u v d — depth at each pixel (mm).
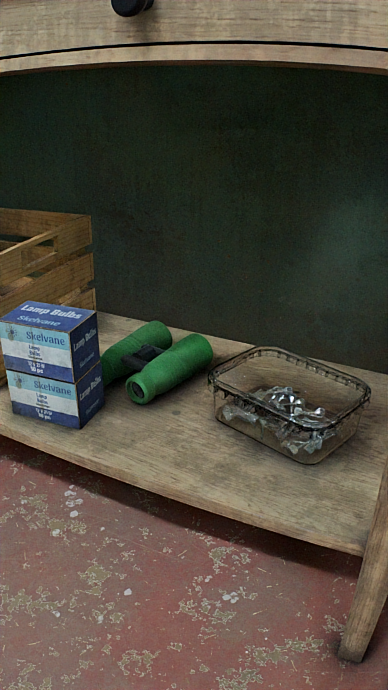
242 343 992
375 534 547
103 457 708
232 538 854
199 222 1032
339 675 624
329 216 921
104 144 1053
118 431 759
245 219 990
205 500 644
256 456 714
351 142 856
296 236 961
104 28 471
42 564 793
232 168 963
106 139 1047
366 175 867
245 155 943
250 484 665
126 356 860
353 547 578
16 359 746
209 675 632
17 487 947
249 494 650
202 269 1067
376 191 870
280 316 1034
